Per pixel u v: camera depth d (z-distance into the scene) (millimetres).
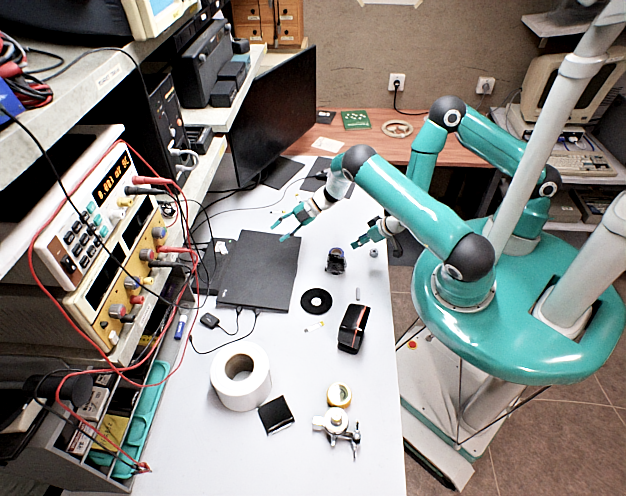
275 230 1496
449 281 863
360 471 898
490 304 944
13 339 546
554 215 1904
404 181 846
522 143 951
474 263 783
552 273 1012
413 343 1687
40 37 558
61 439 706
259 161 1544
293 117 1648
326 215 1556
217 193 1670
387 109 2243
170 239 722
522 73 2032
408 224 846
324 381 1056
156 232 645
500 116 2097
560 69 675
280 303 1214
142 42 549
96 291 498
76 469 704
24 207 422
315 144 1981
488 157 961
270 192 1671
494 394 1206
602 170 1682
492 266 801
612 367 1832
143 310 603
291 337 1155
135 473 735
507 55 1974
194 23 961
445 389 1549
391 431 961
